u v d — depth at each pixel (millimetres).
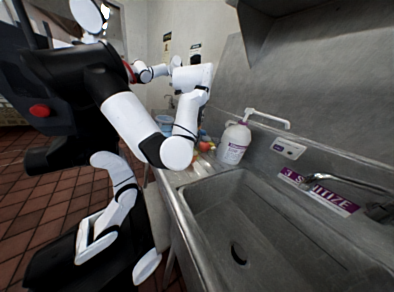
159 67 821
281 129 729
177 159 249
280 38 723
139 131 258
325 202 622
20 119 2036
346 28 572
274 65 742
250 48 750
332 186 600
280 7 638
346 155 562
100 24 391
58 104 394
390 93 511
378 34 526
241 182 830
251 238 743
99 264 861
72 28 6482
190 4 1342
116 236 888
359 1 555
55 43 331
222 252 663
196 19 1272
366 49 541
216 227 747
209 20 1131
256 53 788
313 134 641
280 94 723
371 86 534
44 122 400
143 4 2406
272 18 723
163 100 2147
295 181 686
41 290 773
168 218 1027
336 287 585
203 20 1192
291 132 698
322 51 614
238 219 813
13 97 353
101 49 273
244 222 806
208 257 396
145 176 1143
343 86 575
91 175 1599
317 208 638
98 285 801
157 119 813
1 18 1938
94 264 860
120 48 10411
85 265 855
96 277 822
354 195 564
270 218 725
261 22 703
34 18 3307
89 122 443
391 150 518
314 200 647
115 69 286
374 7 534
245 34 692
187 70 356
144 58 2746
